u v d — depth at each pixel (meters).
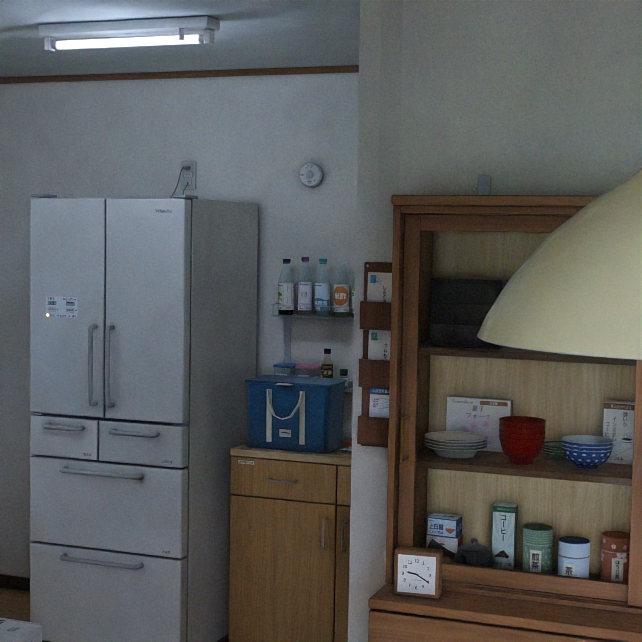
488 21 3.365
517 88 3.348
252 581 5.184
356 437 3.574
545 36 3.313
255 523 5.163
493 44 3.364
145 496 5.041
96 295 5.067
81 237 5.076
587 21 3.271
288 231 5.571
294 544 5.105
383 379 3.494
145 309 4.989
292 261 5.573
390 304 3.473
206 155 5.694
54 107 5.967
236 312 5.408
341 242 5.484
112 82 5.846
